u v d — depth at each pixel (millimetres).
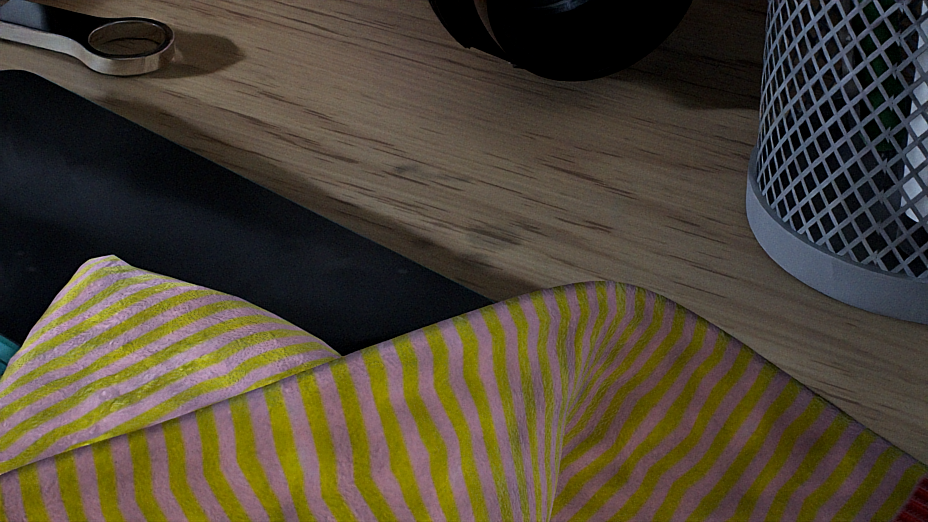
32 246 477
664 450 410
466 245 495
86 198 492
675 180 517
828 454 409
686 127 536
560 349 378
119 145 510
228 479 349
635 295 395
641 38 543
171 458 346
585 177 518
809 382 454
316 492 351
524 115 541
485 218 504
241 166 522
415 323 454
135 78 555
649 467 410
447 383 361
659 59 563
